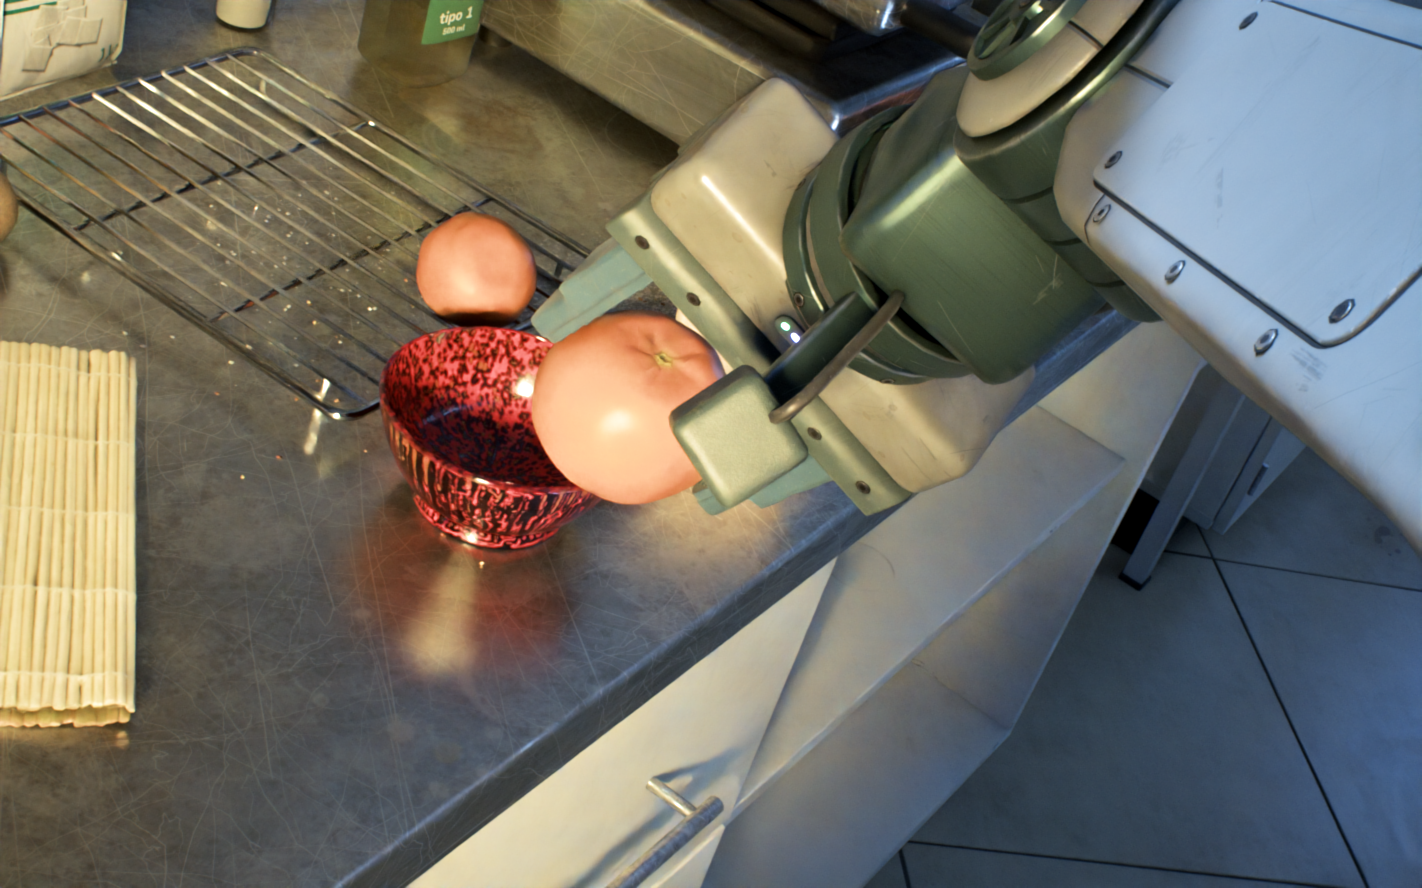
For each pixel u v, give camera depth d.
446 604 0.896
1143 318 0.427
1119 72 0.383
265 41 1.281
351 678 0.842
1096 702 2.427
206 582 0.864
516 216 1.192
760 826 1.928
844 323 0.462
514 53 1.370
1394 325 0.241
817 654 1.571
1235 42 0.344
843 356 0.434
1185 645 2.576
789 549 1.002
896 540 1.725
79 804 0.748
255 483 0.926
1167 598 2.650
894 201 0.444
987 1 1.607
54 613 0.811
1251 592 2.719
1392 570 2.869
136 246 1.019
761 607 1.006
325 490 0.936
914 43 1.328
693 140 0.531
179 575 0.863
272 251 1.087
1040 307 0.452
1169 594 2.659
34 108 1.099
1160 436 1.914
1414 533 0.211
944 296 0.454
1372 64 0.296
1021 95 0.400
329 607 0.873
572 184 1.244
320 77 1.263
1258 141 0.309
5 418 0.900
